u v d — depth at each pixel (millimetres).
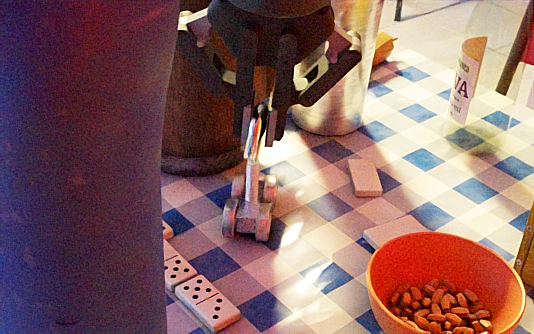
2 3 247
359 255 596
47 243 306
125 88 279
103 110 277
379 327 535
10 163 277
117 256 328
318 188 665
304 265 583
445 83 837
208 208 633
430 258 560
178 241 597
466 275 556
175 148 642
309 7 470
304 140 726
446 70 862
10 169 280
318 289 562
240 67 517
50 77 256
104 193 304
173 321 528
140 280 349
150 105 301
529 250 567
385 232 608
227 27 504
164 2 282
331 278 573
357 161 688
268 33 505
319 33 504
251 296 552
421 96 810
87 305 332
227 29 505
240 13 496
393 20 2791
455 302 535
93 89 267
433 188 674
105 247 320
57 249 309
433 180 684
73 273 319
